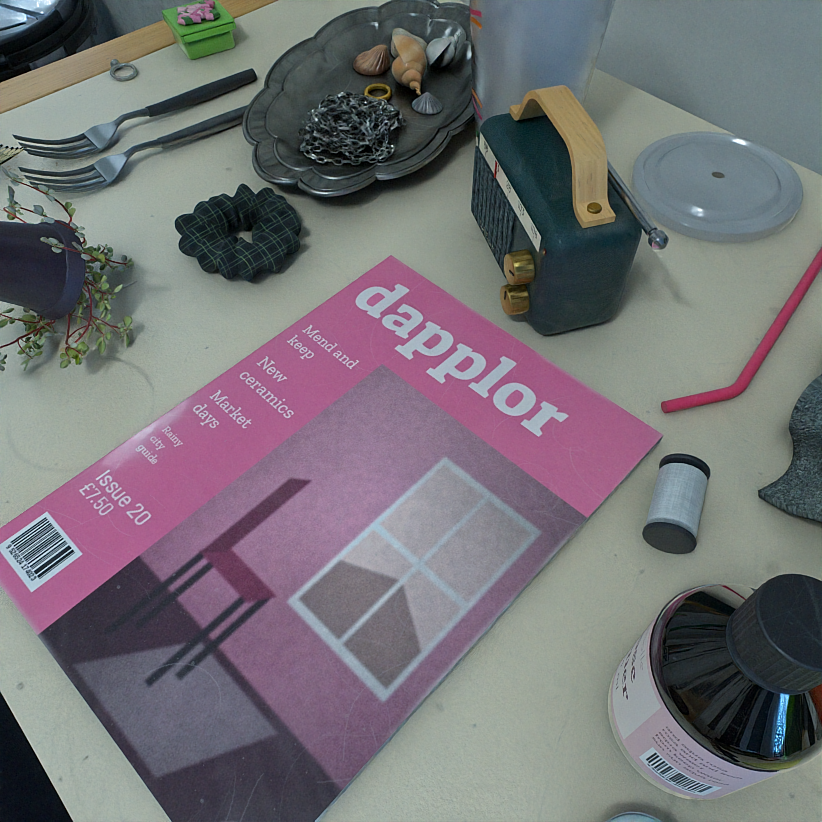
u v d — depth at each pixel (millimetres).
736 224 493
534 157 410
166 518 360
